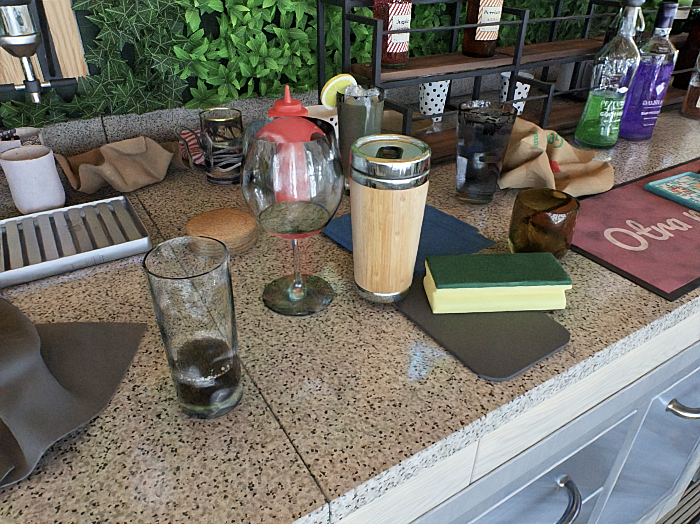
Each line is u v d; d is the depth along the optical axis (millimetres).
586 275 658
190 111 1040
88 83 920
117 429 441
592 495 886
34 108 888
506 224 773
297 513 379
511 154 869
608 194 864
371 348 534
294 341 541
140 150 833
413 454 425
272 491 394
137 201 817
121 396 472
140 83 955
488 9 1015
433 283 569
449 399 476
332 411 462
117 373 495
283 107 690
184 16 929
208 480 401
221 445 429
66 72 901
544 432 637
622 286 638
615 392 711
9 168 718
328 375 500
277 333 551
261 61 1040
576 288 633
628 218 790
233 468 410
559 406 624
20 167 717
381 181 502
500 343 537
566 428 658
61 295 602
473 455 556
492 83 1450
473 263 591
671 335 727
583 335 557
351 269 660
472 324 562
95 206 760
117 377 490
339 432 442
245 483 399
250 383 489
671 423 947
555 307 583
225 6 972
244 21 982
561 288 570
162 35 934
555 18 1089
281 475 406
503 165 890
